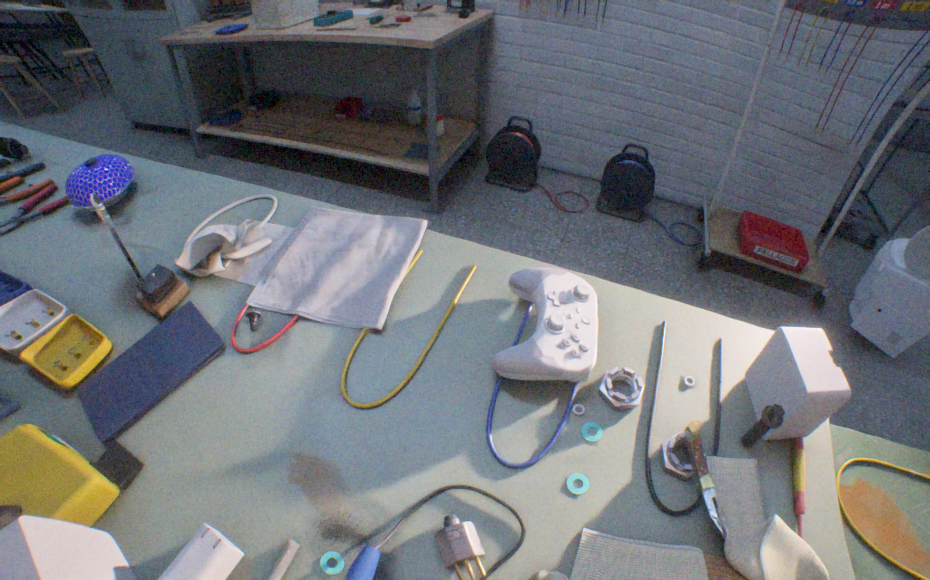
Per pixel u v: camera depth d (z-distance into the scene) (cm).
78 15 236.6
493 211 220.7
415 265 60.7
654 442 43.4
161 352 46.5
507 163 228.9
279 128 239.8
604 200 232.4
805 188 196.4
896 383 150.8
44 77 420.5
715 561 33.7
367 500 38.3
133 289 54.9
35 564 23.3
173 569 27.9
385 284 56.7
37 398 41.0
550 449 42.9
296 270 58.4
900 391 147.8
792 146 186.2
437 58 229.2
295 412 44.2
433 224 211.6
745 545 33.4
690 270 196.9
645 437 43.9
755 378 46.6
